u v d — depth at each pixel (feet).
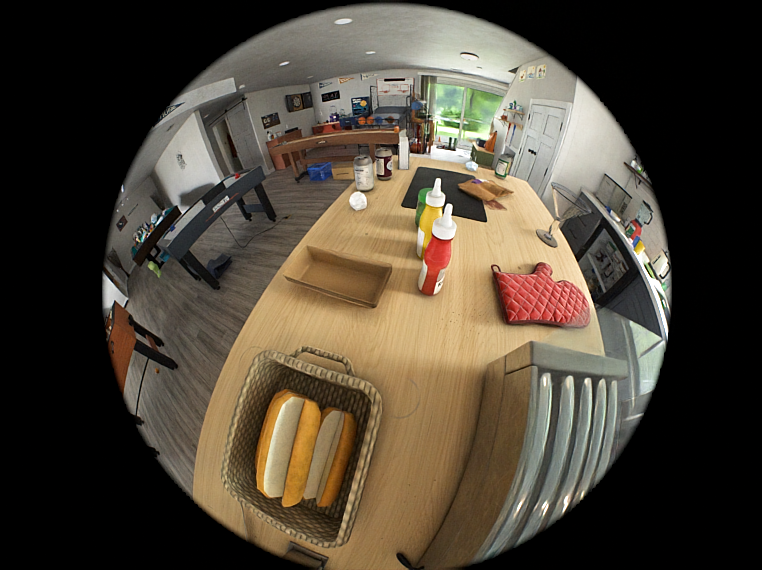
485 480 0.375
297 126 12.428
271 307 1.110
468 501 0.365
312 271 1.207
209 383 3.195
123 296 4.447
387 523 0.415
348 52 4.392
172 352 3.514
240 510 0.310
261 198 5.964
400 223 1.569
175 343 3.725
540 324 0.963
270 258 5.714
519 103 4.473
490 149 8.889
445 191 1.930
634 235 1.691
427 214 1.029
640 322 1.284
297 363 0.662
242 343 0.957
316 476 0.509
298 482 0.373
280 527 0.232
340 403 0.770
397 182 2.103
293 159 8.442
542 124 3.322
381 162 1.927
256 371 0.653
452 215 1.641
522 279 1.067
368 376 0.864
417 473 0.581
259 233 6.687
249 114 7.204
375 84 10.419
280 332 1.006
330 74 8.559
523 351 0.538
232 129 8.065
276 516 0.285
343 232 1.524
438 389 0.812
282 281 1.236
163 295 5.039
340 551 0.267
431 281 1.012
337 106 12.734
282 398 0.554
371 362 0.905
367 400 0.777
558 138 2.758
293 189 9.095
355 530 0.381
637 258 1.433
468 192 1.872
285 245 6.060
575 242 3.988
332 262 1.212
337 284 1.135
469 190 1.876
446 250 0.852
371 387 0.613
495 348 0.908
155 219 6.146
